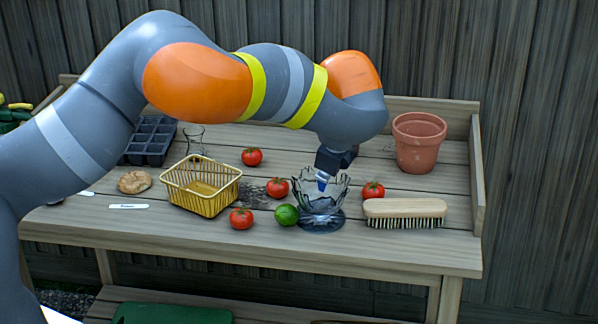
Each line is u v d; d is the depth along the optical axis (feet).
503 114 6.663
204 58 3.333
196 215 5.603
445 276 5.190
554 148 6.764
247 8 6.626
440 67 6.530
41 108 6.628
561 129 6.640
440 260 5.061
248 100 3.543
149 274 8.805
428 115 6.083
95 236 5.550
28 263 9.142
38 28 7.194
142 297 7.958
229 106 3.438
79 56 7.267
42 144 3.313
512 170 6.986
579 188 6.945
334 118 4.061
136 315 7.586
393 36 6.476
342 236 5.326
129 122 3.505
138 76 3.421
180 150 6.470
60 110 3.360
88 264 8.928
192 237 5.363
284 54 3.844
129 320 7.525
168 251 5.671
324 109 4.008
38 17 7.120
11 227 3.434
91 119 3.355
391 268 5.115
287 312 7.696
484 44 6.327
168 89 3.297
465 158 6.227
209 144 6.580
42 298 8.942
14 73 7.523
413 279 5.319
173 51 3.306
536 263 7.520
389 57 6.598
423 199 5.417
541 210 7.163
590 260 7.376
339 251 5.176
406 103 6.395
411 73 6.614
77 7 6.953
